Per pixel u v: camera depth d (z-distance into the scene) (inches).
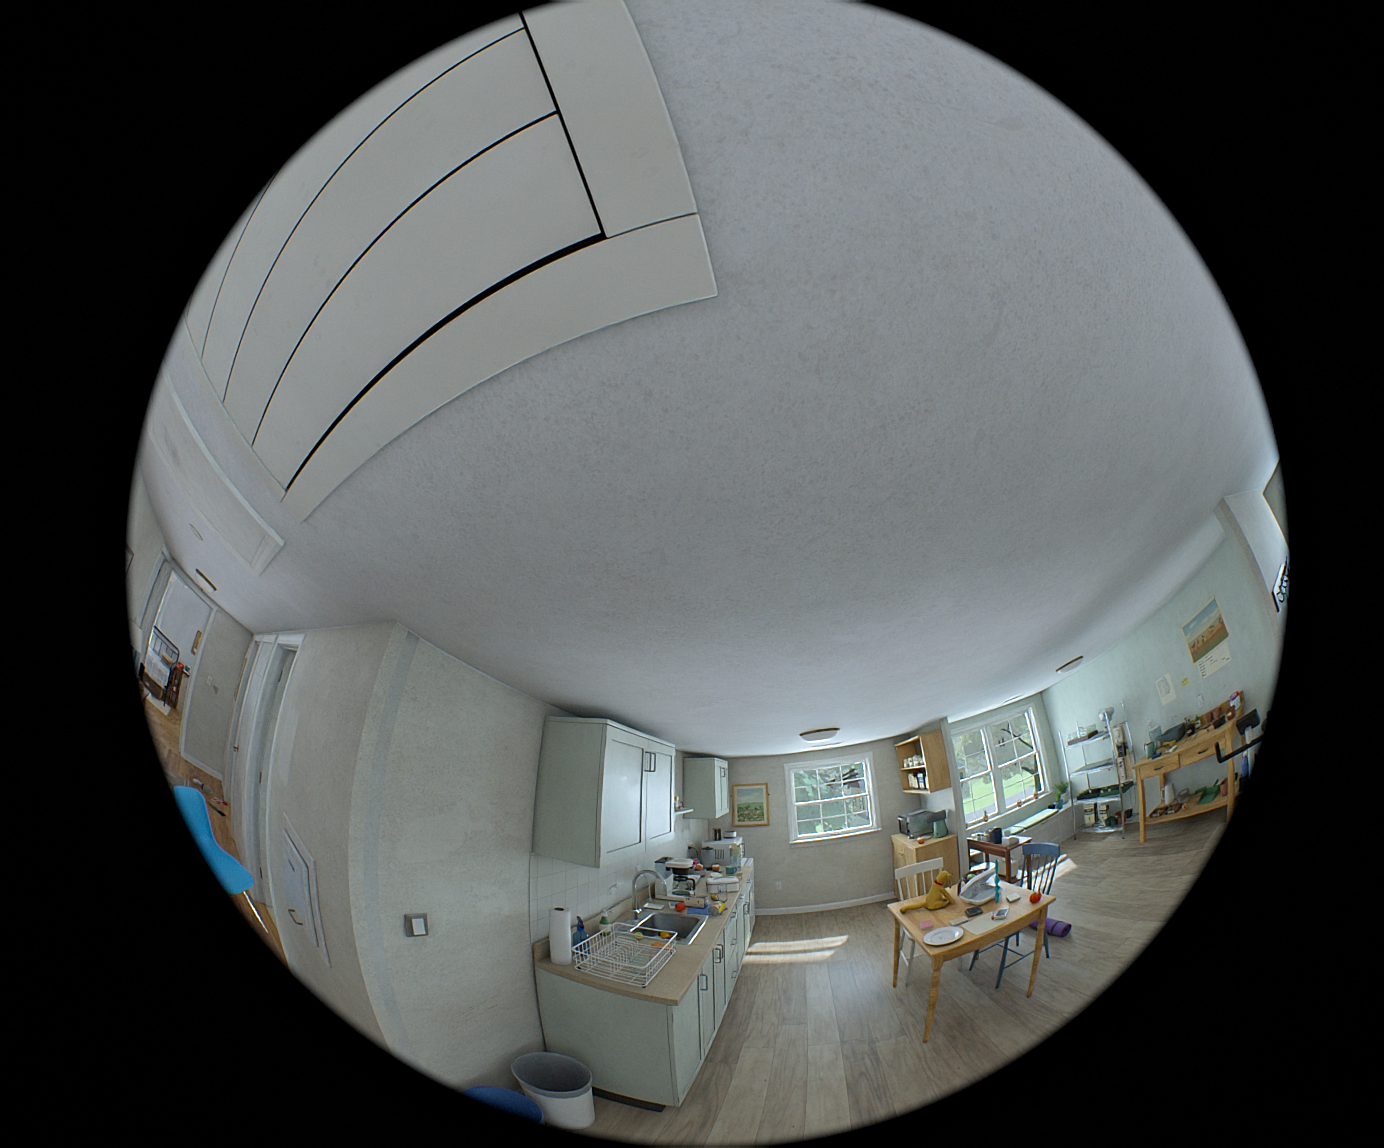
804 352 10.16
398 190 2.96
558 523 17.01
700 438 13.21
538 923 30.31
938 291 7.52
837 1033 19.98
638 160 4.65
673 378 11.05
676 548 18.95
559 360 10.09
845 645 31.68
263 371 4.94
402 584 21.87
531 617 25.90
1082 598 28.03
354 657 26.80
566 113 2.88
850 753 141.88
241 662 50.40
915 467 14.08
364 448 10.88
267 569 19.52
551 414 11.86
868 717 73.20
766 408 12.08
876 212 5.79
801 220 6.44
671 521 17.17
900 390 11.00
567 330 8.86
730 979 44.43
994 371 9.47
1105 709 67.06
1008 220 4.31
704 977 31.66
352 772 17.44
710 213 6.41
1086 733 78.26
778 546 18.93
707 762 117.77
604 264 7.25
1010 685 73.39
